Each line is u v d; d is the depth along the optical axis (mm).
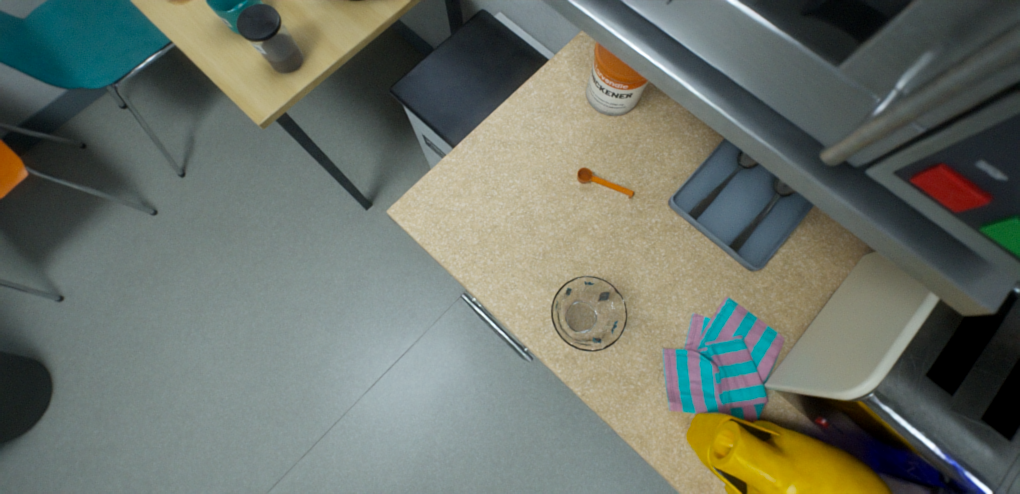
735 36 287
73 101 1756
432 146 1243
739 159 737
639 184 737
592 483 1424
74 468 1451
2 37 1237
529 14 1133
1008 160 227
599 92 725
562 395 1496
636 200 730
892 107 208
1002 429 466
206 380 1520
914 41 218
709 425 581
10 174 1237
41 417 1493
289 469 1444
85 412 1496
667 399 647
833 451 513
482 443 1459
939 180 256
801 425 636
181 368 1532
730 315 677
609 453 1447
